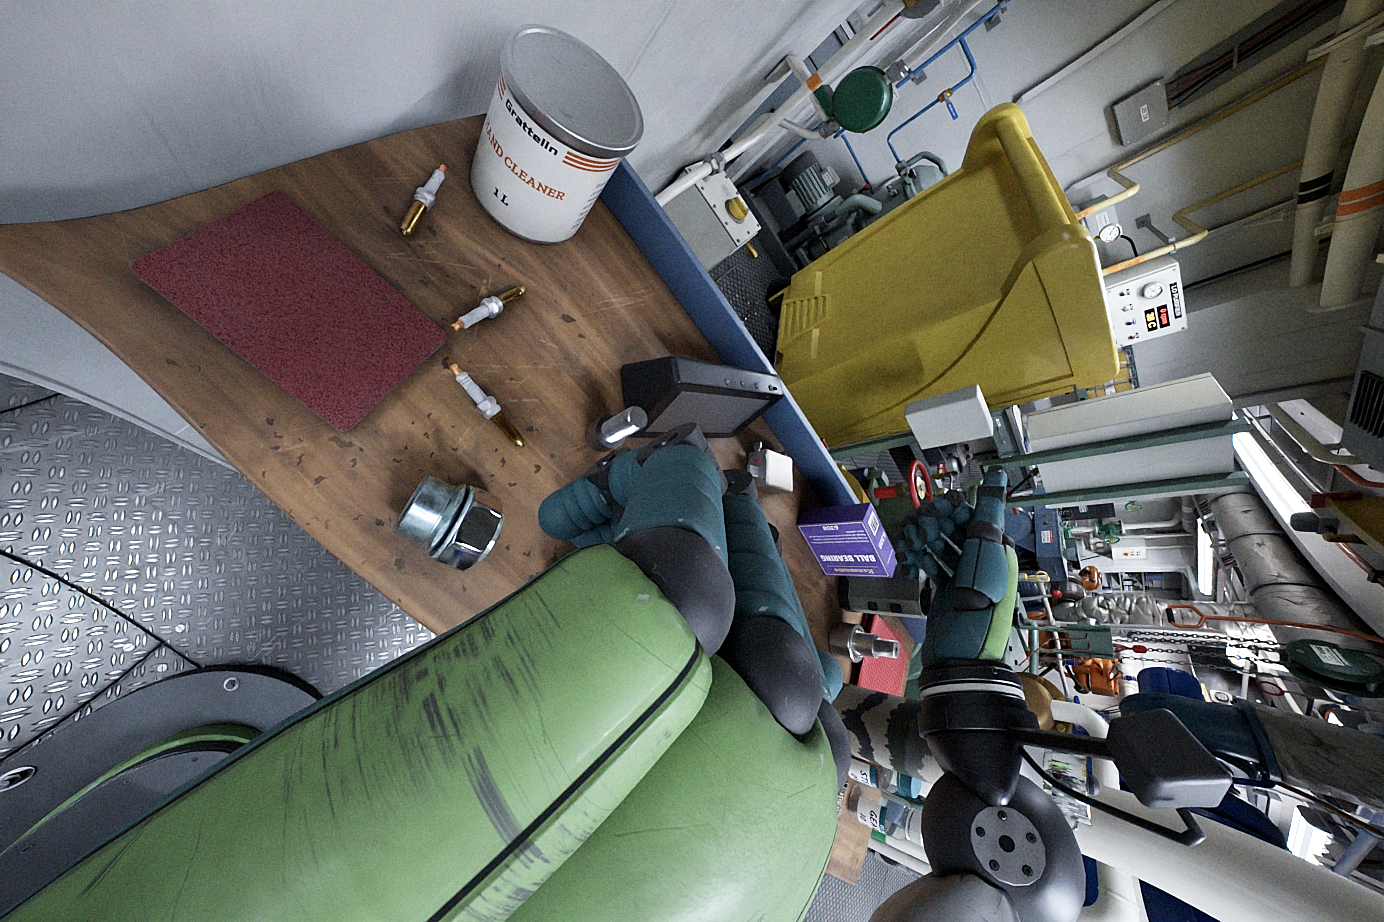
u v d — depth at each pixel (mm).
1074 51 1383
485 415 273
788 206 2112
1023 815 144
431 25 248
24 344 211
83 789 460
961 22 1512
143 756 495
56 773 474
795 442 492
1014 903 129
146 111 171
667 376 305
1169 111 1350
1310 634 1811
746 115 1062
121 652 550
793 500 504
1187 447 826
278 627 710
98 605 543
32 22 140
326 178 233
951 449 2771
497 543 271
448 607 243
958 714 185
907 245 1395
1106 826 366
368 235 248
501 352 297
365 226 247
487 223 307
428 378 260
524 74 217
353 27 210
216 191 192
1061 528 3080
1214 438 778
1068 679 4007
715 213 1129
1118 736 111
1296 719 1331
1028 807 146
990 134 1129
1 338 202
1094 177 1603
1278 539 2139
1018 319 1023
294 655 718
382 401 240
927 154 1747
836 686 103
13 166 160
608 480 80
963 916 131
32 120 154
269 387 201
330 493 214
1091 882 1659
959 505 267
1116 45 1313
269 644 694
